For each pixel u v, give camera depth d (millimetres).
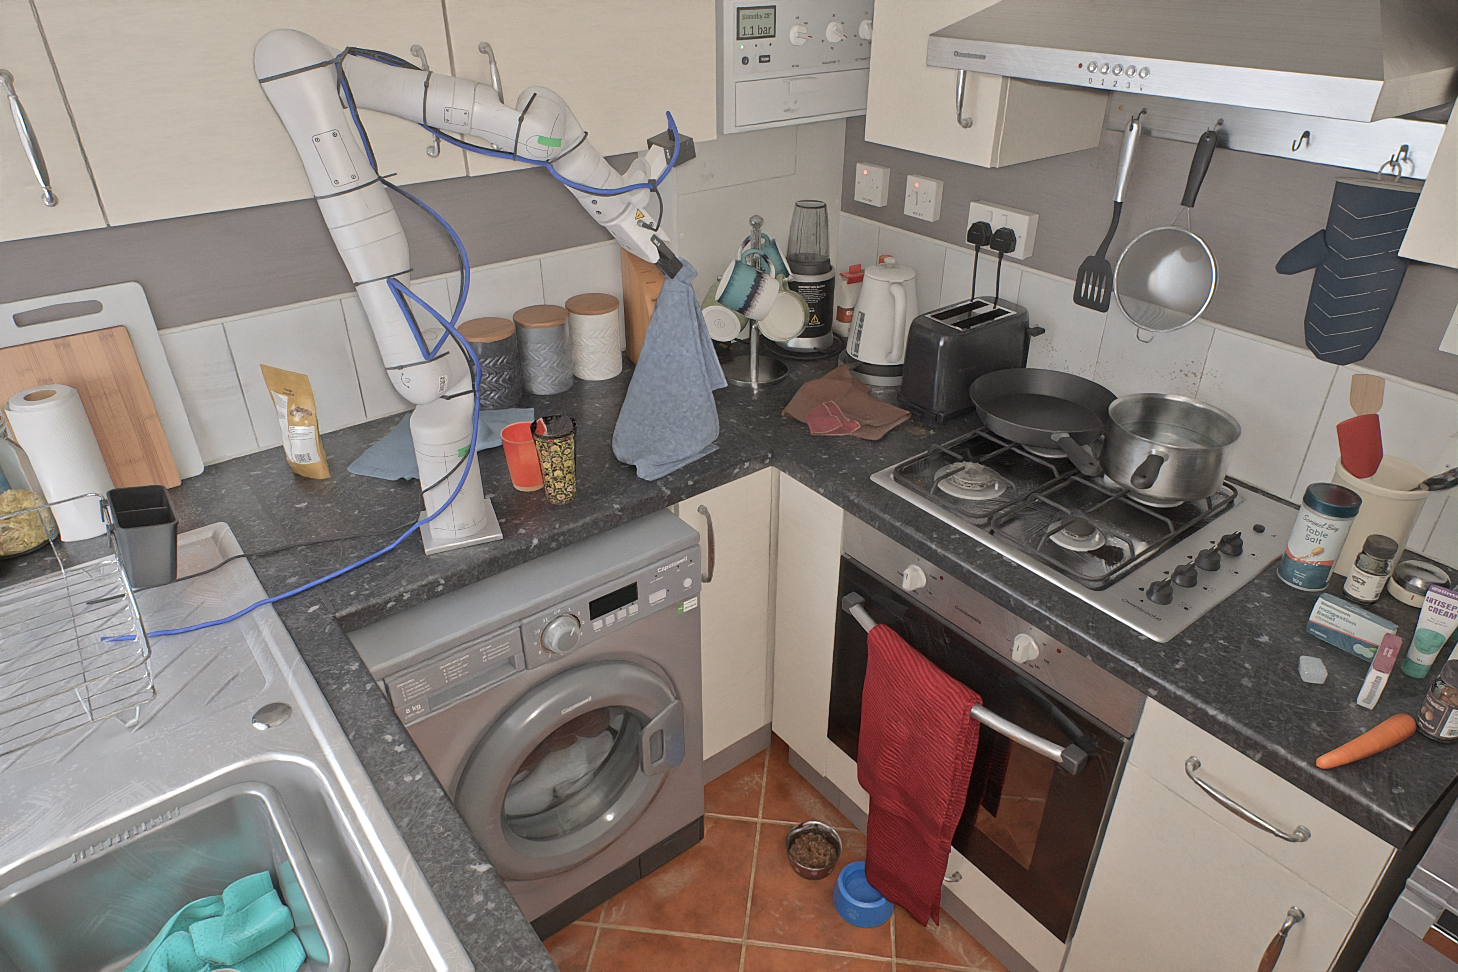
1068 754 1407
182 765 1115
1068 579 1420
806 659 1968
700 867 2040
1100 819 1434
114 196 1223
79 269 1499
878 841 1855
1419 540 1489
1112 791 1404
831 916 1940
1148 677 1257
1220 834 1270
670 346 1637
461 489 1468
